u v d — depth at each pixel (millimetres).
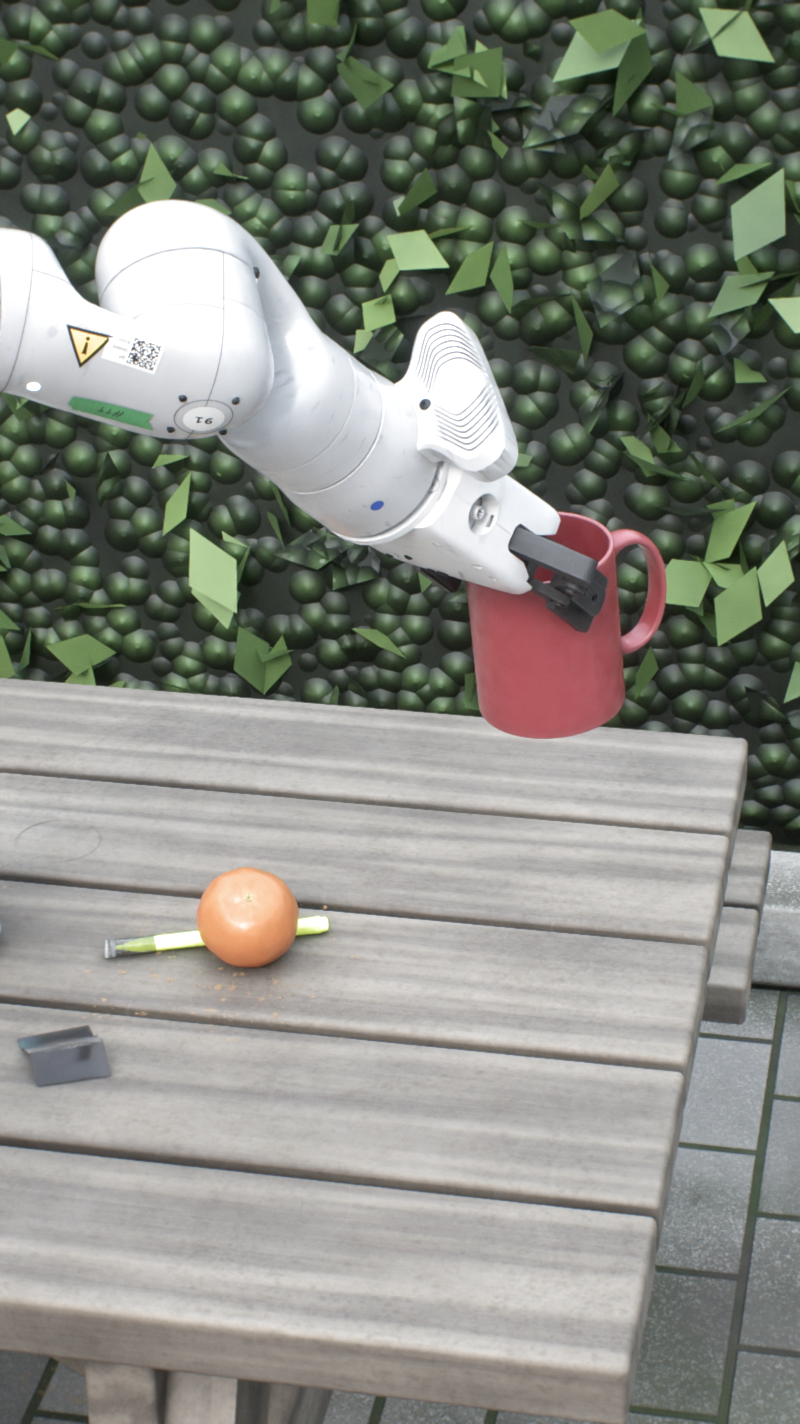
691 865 1980
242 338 1265
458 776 2093
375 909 1941
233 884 1853
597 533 1599
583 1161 1685
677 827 2035
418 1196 1657
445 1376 1550
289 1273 1597
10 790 2080
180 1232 1630
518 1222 1636
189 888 1962
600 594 1542
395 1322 1560
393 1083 1756
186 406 1269
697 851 1996
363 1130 1714
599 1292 1581
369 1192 1661
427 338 1422
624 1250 1613
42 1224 1637
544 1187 1664
